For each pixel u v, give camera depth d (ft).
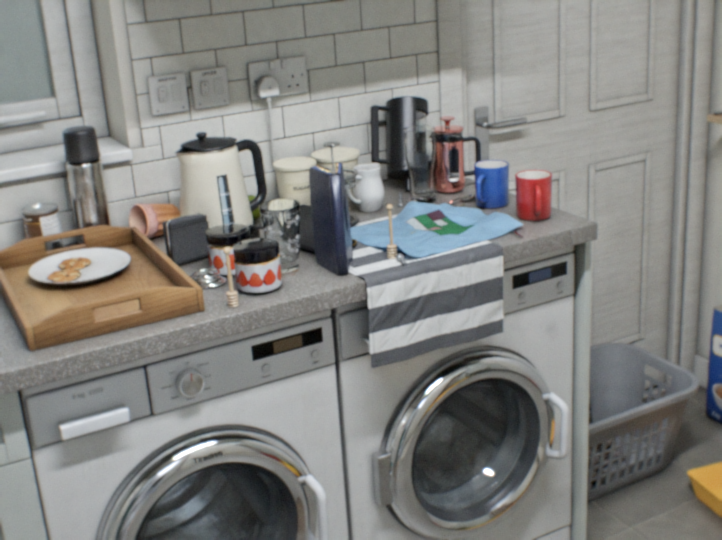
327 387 6.633
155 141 7.480
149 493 6.027
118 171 7.405
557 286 7.355
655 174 10.230
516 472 7.585
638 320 10.683
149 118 7.411
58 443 5.830
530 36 9.023
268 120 7.874
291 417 6.559
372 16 8.067
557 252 7.282
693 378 9.332
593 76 9.471
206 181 6.870
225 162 6.888
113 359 5.614
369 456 6.958
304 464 6.722
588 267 7.343
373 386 6.813
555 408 7.708
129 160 7.423
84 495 5.993
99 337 5.702
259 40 7.661
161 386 6.033
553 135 9.453
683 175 10.299
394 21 8.175
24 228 7.184
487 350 7.162
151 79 7.308
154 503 6.089
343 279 6.343
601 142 9.764
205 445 6.155
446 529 7.282
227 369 6.219
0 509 5.666
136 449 6.079
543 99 9.283
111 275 6.594
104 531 6.052
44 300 6.233
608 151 9.839
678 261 10.604
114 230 7.115
